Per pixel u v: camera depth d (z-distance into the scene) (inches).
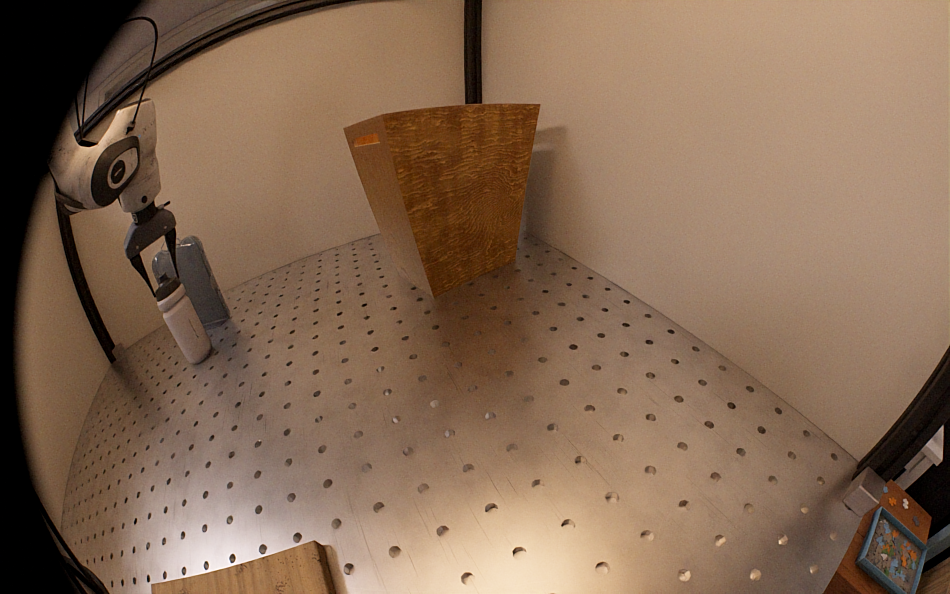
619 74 15.92
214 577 5.79
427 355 17.88
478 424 14.32
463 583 9.13
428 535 10.14
